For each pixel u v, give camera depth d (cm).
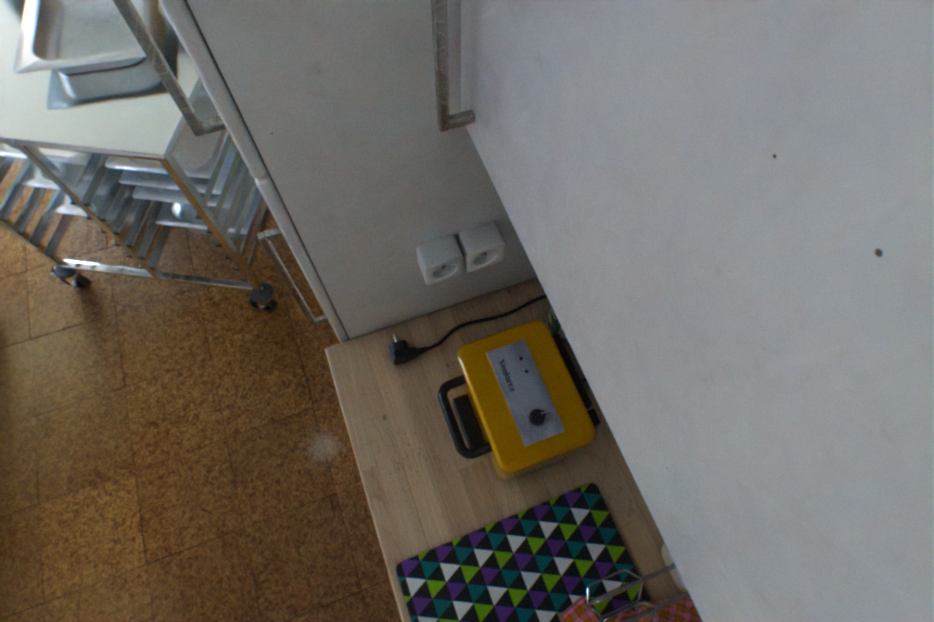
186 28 47.2
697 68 25.0
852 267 20.5
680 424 37.6
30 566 174.7
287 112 58.2
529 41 41.2
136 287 215.3
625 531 96.9
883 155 18.0
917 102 16.5
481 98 56.7
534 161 48.0
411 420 104.5
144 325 208.8
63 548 177.0
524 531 96.2
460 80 62.9
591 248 42.4
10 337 206.3
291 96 56.6
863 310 20.6
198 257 221.1
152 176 173.3
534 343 99.9
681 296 32.3
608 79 32.4
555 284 53.1
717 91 24.2
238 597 171.8
